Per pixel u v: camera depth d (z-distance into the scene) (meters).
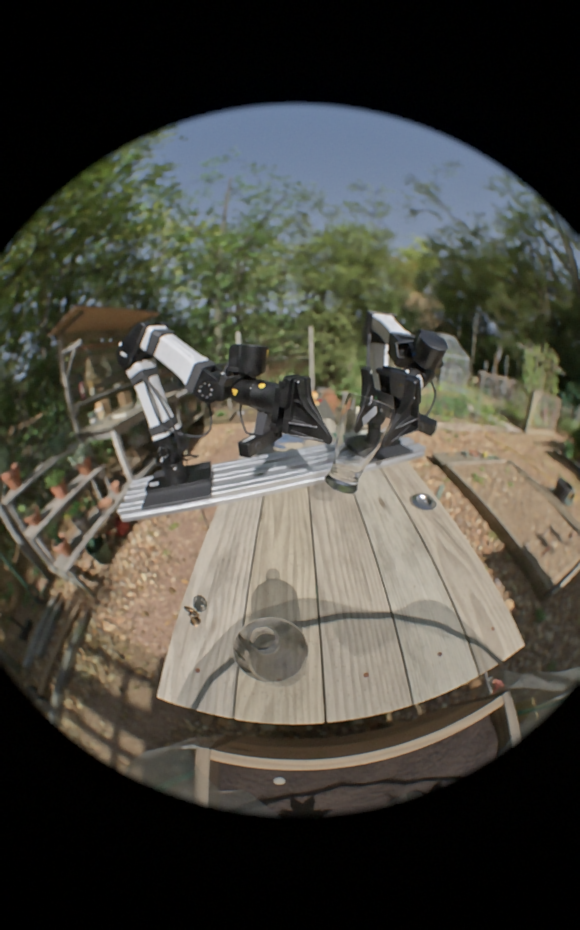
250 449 0.400
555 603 0.478
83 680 0.304
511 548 0.982
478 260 4.179
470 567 0.323
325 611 0.302
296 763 0.081
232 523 0.496
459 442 2.693
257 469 0.645
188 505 0.528
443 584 0.313
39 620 0.447
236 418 3.788
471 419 3.403
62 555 0.730
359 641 0.248
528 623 0.507
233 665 0.215
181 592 1.000
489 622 0.207
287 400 0.354
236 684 0.192
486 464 1.914
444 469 1.975
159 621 0.809
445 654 0.191
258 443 0.417
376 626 0.266
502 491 1.491
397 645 0.229
